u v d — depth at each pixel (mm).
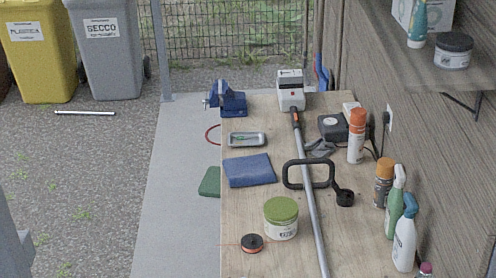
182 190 3647
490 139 1354
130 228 3372
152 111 4476
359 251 1976
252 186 2288
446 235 1686
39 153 4039
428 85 1260
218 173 3727
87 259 3173
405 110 2042
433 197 1785
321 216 2126
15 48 4297
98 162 3931
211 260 3136
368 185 2274
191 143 4086
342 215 2131
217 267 3092
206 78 4908
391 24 1536
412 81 1271
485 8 1345
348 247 1993
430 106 1771
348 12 2988
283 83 2779
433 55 1375
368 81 2605
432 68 1320
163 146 4064
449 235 1661
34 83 4482
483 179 1405
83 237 3319
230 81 4851
